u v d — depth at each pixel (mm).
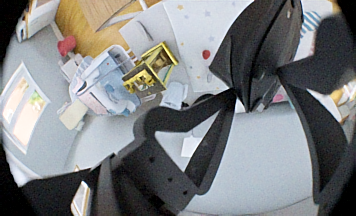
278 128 309
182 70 345
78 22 735
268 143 299
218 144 56
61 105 1017
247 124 391
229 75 77
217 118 71
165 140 508
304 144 203
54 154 698
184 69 340
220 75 88
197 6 180
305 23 90
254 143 329
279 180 192
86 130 1059
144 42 279
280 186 176
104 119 968
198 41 256
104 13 253
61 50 859
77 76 402
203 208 245
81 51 1173
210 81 349
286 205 111
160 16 213
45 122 667
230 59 70
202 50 275
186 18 210
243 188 243
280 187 173
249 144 336
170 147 471
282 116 326
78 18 681
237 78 70
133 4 703
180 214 212
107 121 904
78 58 1173
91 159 632
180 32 242
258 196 197
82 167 608
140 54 315
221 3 162
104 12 249
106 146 660
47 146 608
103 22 287
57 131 874
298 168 171
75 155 807
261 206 166
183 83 389
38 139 463
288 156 224
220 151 56
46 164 466
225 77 84
